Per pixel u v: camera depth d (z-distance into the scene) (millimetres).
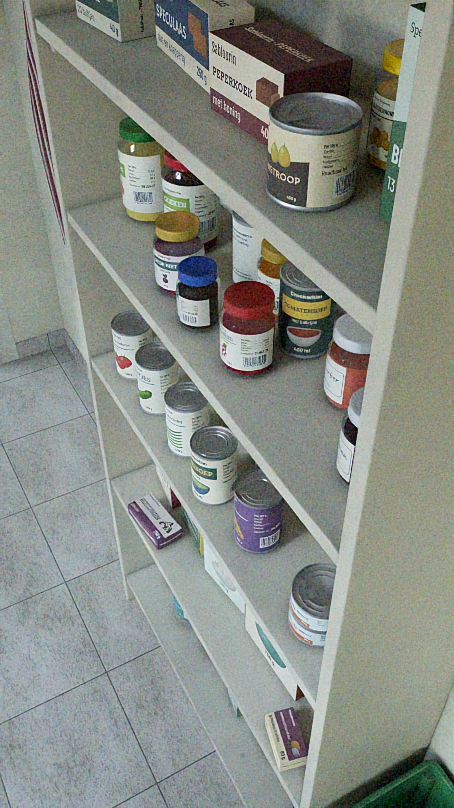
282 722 1309
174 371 1345
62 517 2313
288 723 1308
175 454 1318
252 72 756
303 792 1173
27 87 2198
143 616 2065
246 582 1131
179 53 935
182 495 1253
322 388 963
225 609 1509
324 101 686
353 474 683
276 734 1294
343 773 1153
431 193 488
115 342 1419
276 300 1038
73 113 1202
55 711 1876
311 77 730
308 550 1172
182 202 1128
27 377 2784
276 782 1638
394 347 568
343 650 869
